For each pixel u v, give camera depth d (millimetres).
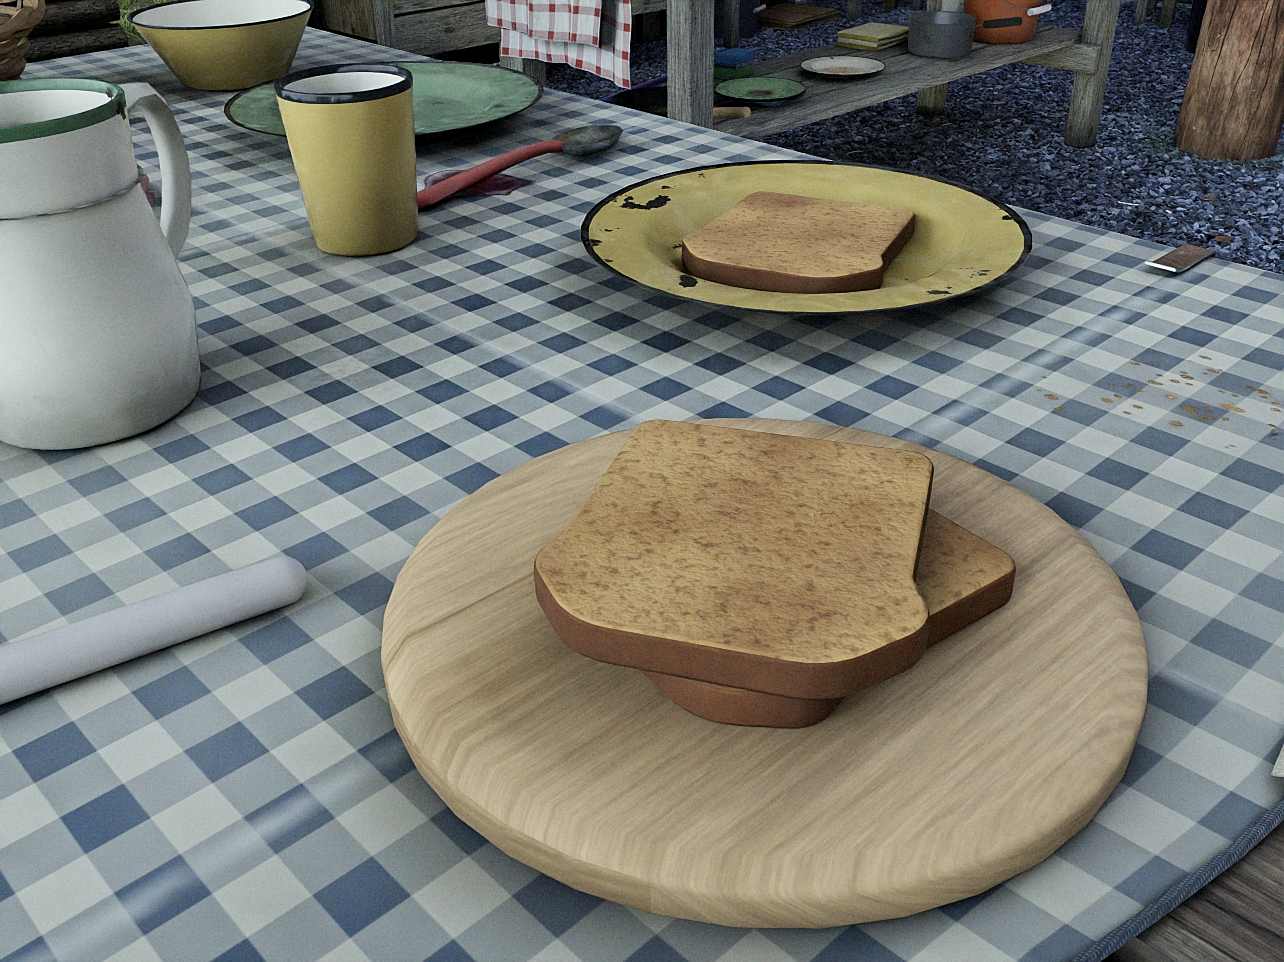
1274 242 2746
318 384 520
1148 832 296
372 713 340
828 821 278
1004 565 341
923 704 311
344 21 3678
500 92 889
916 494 350
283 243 672
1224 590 381
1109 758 297
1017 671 322
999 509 390
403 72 642
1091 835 296
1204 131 3272
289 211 720
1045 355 529
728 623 300
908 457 369
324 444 474
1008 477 443
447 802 303
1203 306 572
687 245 603
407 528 421
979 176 3177
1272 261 2627
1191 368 516
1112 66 4233
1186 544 403
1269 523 413
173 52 954
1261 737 324
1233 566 392
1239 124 3208
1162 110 3727
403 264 640
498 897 284
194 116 919
